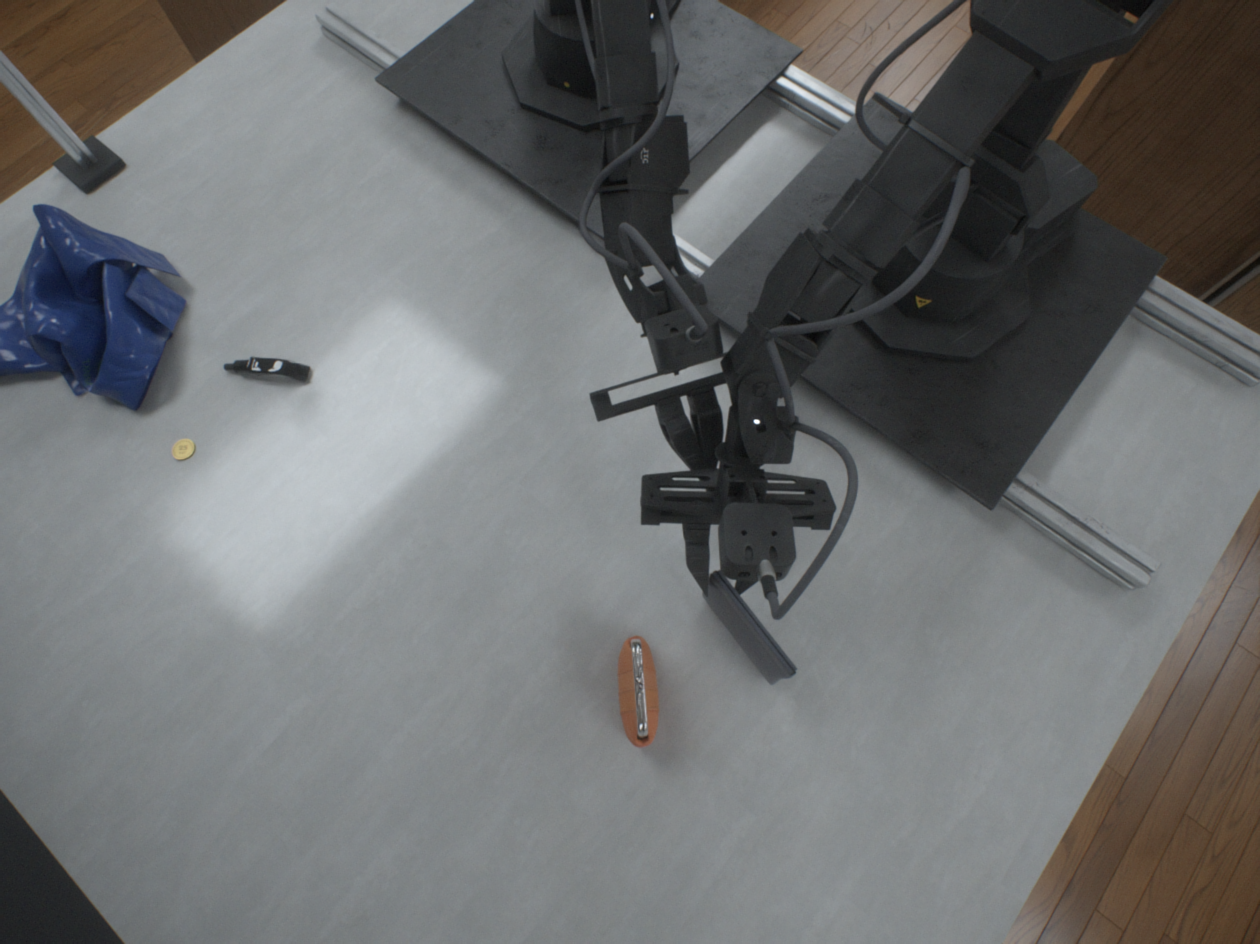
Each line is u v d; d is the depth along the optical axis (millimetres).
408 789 655
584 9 831
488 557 730
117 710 680
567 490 755
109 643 702
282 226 875
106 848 640
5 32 2191
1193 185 1291
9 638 704
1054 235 809
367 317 830
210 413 788
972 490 714
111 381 761
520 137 875
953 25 2180
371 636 703
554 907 622
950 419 741
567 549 732
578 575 723
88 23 2203
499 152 867
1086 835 1410
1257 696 1499
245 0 1243
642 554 730
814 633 702
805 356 493
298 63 969
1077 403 787
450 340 818
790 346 487
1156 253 811
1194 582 717
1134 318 824
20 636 705
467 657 696
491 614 710
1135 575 689
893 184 452
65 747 669
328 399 793
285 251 862
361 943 613
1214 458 763
